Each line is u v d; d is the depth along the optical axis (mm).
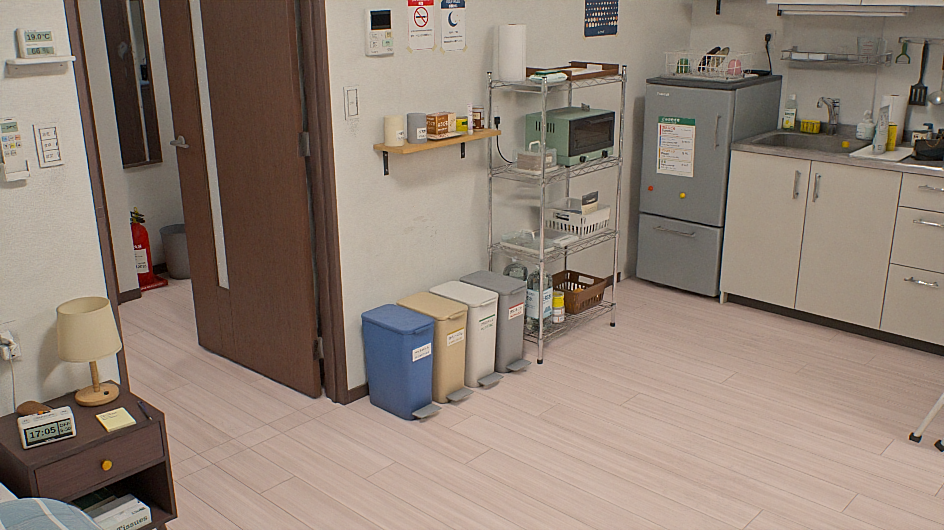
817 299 4138
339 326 3372
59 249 2514
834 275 4054
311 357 3465
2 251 2399
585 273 4602
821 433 3236
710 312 4408
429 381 3375
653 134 4513
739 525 2699
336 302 3346
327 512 2786
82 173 2518
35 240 2458
